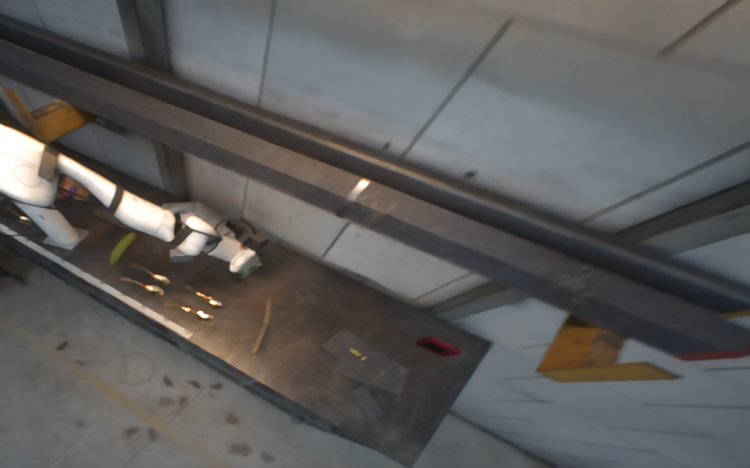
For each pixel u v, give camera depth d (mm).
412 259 721
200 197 984
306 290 793
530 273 332
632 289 300
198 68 582
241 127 479
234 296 783
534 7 315
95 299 1597
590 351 332
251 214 914
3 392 1515
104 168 990
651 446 862
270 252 846
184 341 1102
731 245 395
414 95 436
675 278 336
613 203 422
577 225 359
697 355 311
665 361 597
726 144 326
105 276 806
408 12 366
